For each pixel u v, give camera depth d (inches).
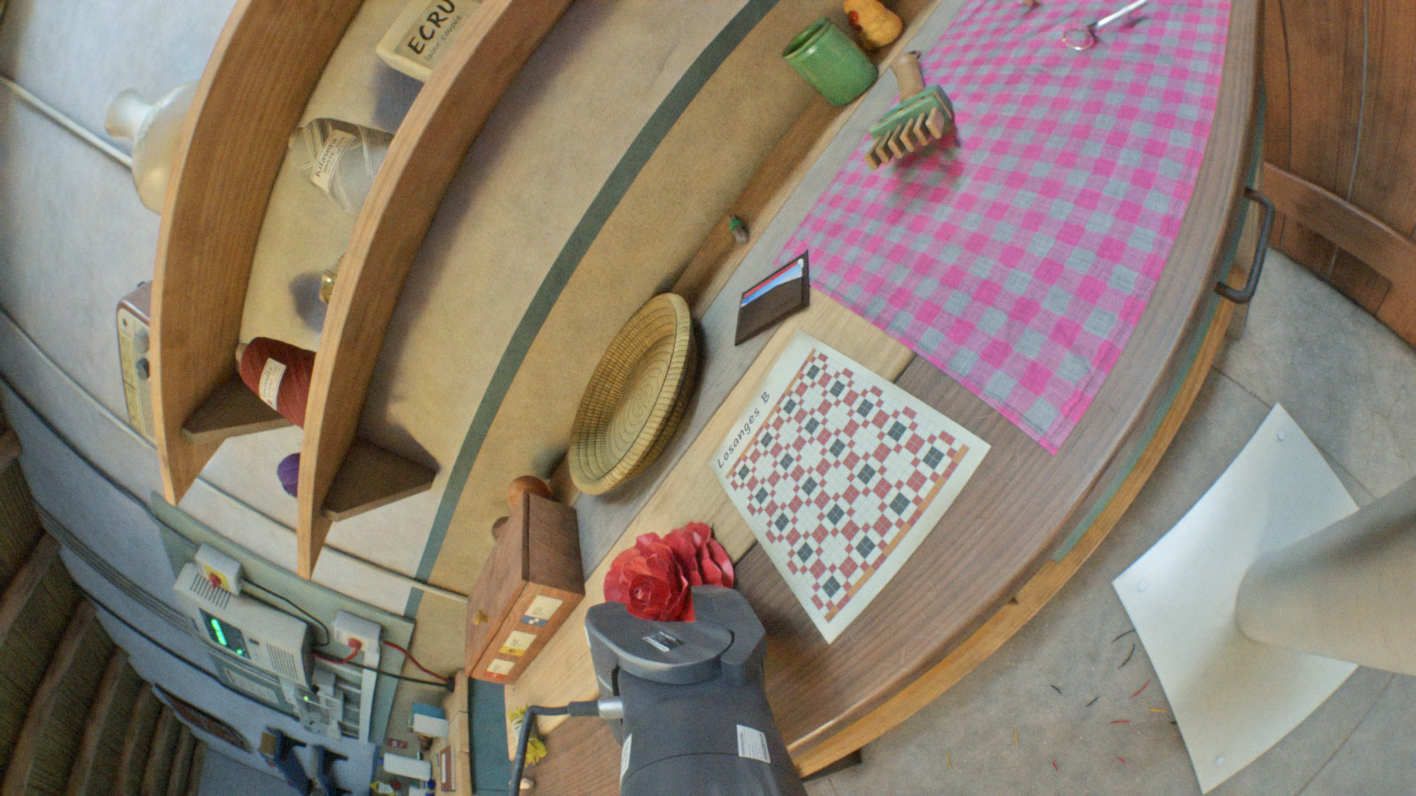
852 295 13.54
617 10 17.84
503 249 23.02
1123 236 6.48
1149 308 5.73
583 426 24.81
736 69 21.38
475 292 23.67
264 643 24.90
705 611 9.31
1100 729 15.94
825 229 16.19
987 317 9.22
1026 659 24.06
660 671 6.15
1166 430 16.33
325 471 18.06
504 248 23.01
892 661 7.67
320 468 16.81
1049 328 7.72
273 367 15.45
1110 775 12.94
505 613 18.62
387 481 24.14
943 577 7.74
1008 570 6.68
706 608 9.26
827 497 11.15
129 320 8.84
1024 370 7.98
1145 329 5.75
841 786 29.35
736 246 21.95
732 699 5.57
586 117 20.74
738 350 17.71
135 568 18.76
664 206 24.63
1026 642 24.81
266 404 19.87
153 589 21.04
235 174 11.19
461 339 24.73
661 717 5.17
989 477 7.85
